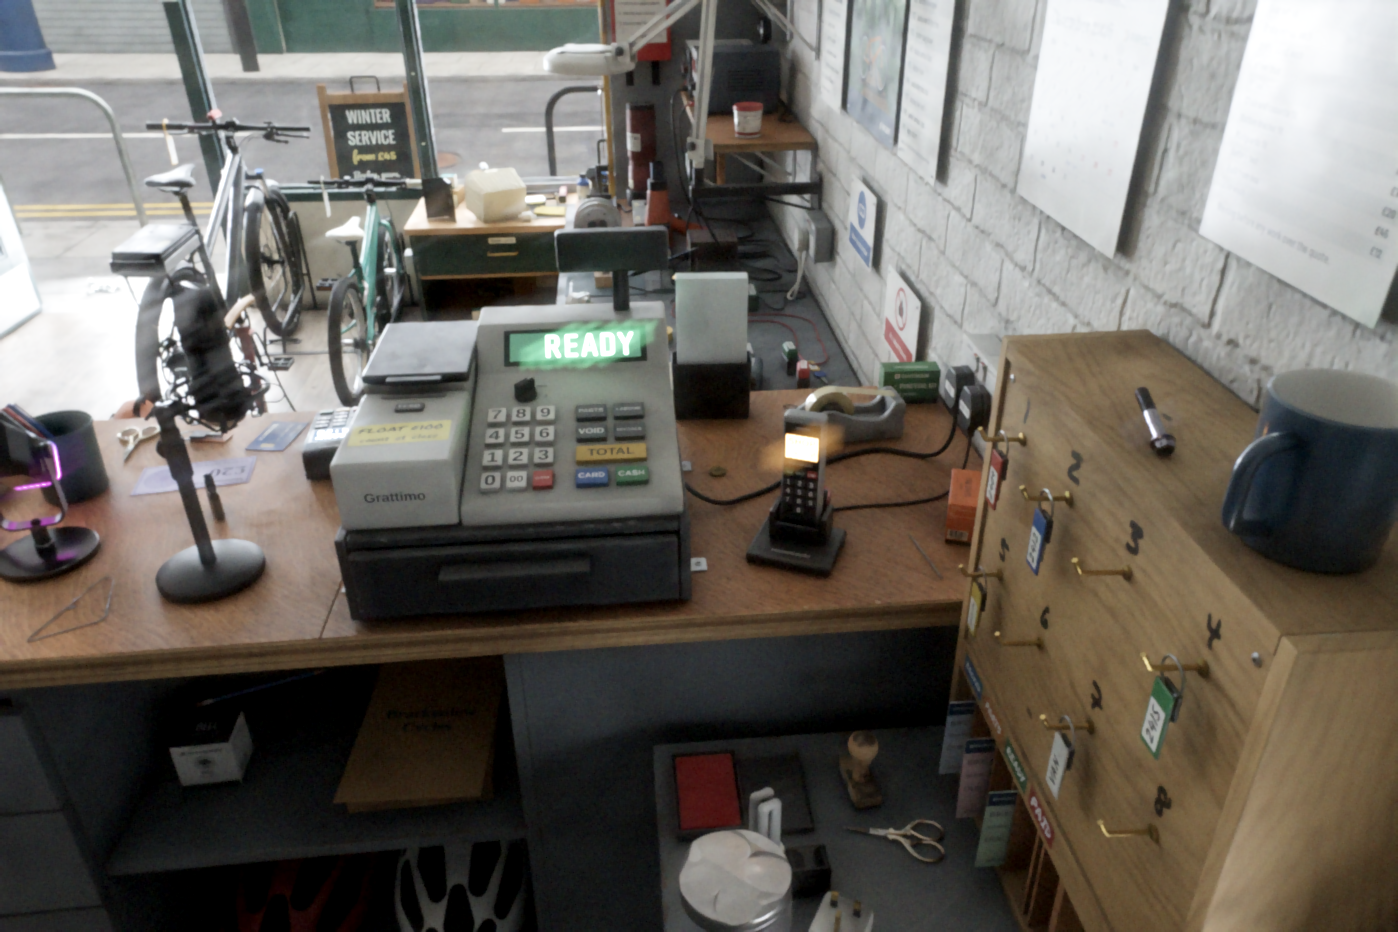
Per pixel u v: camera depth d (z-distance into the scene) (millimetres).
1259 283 770
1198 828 641
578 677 1141
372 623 1067
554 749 1191
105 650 1035
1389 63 623
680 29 3070
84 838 1184
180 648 1036
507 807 1284
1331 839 605
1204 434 741
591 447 1089
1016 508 908
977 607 962
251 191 4265
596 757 1203
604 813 1250
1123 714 729
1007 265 1261
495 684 1437
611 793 1234
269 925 1422
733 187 2364
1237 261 796
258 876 1467
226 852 1231
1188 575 635
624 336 1218
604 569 1048
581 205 2775
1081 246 1058
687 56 2865
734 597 1102
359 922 1462
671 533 1087
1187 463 704
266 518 1250
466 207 4322
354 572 1022
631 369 1204
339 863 1470
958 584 1120
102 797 1220
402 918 1455
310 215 4775
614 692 1157
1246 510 608
